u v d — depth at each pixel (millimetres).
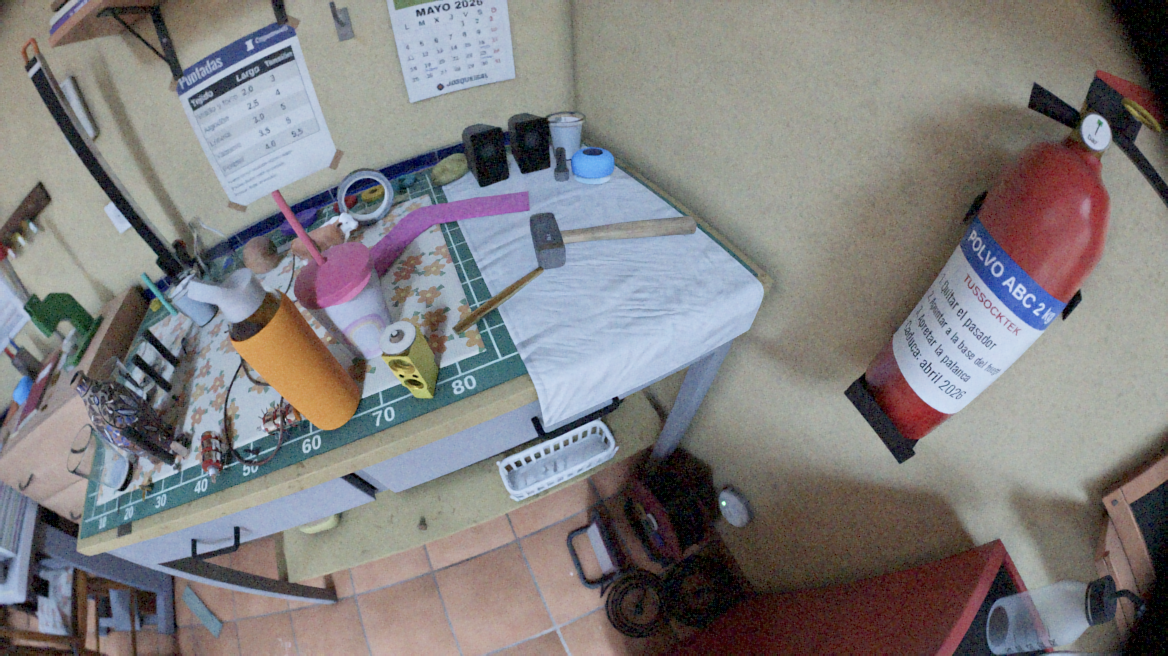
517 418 449
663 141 614
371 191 723
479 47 657
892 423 251
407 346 319
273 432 343
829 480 486
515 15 633
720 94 441
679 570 945
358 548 807
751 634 486
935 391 207
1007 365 147
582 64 734
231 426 363
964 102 153
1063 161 63
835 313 407
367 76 604
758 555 755
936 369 202
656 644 806
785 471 597
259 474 324
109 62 244
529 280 482
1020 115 105
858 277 354
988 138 145
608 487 1144
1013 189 107
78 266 423
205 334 484
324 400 325
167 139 439
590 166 632
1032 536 138
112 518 250
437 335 442
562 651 816
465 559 1010
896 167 254
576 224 577
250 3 368
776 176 420
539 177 698
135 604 615
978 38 107
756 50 345
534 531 1065
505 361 412
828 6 226
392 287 509
